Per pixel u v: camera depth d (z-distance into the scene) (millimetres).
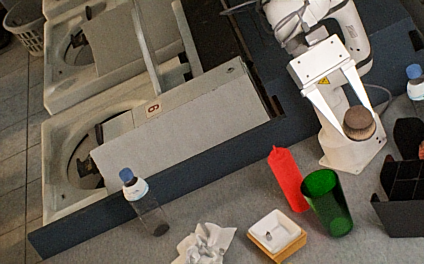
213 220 2346
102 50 3116
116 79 3178
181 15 2848
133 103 2979
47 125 3062
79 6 3698
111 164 2460
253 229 2187
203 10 2808
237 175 2446
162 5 3062
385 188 2048
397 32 2302
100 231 2498
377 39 2304
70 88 3193
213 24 2714
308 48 1764
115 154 2446
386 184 2055
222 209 2364
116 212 2473
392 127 2329
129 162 2466
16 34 5657
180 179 2449
